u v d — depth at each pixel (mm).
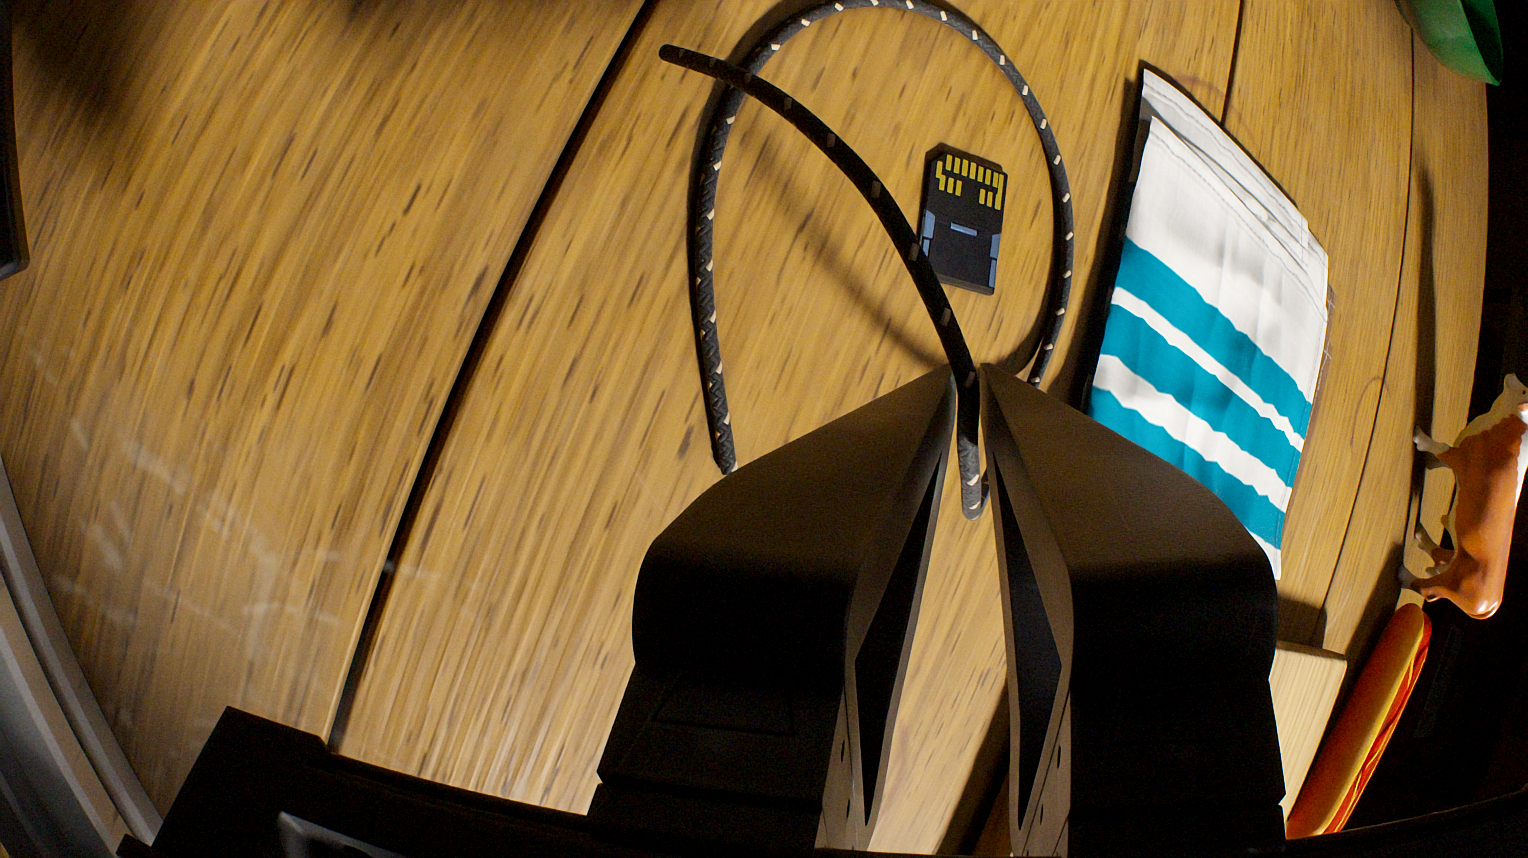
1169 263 227
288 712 147
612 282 168
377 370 150
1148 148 222
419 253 151
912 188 196
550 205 162
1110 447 96
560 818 69
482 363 159
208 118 129
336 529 150
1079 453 95
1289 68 272
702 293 173
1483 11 323
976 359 210
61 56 111
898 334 199
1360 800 1191
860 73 187
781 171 181
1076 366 226
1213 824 55
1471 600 319
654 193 170
